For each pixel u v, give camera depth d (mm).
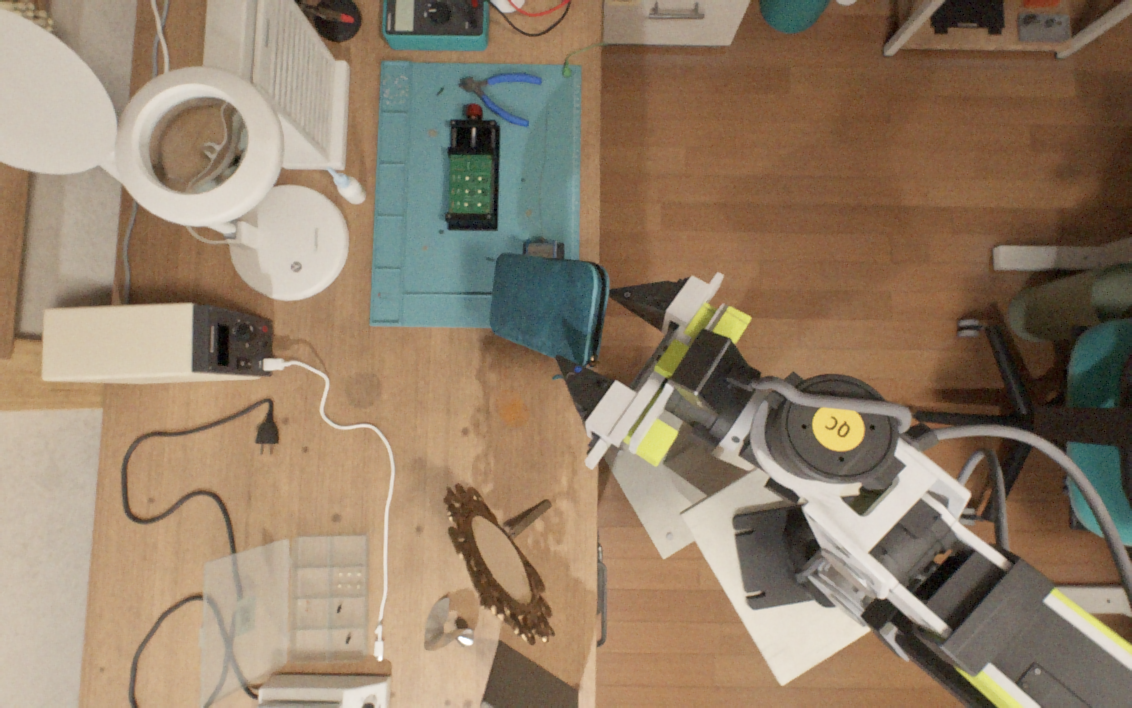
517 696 551
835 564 338
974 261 1436
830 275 1432
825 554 339
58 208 641
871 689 1346
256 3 538
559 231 679
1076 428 909
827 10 1493
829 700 1344
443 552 649
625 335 1417
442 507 653
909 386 1408
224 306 673
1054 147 1463
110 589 644
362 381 666
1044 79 1479
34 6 514
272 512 652
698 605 1361
